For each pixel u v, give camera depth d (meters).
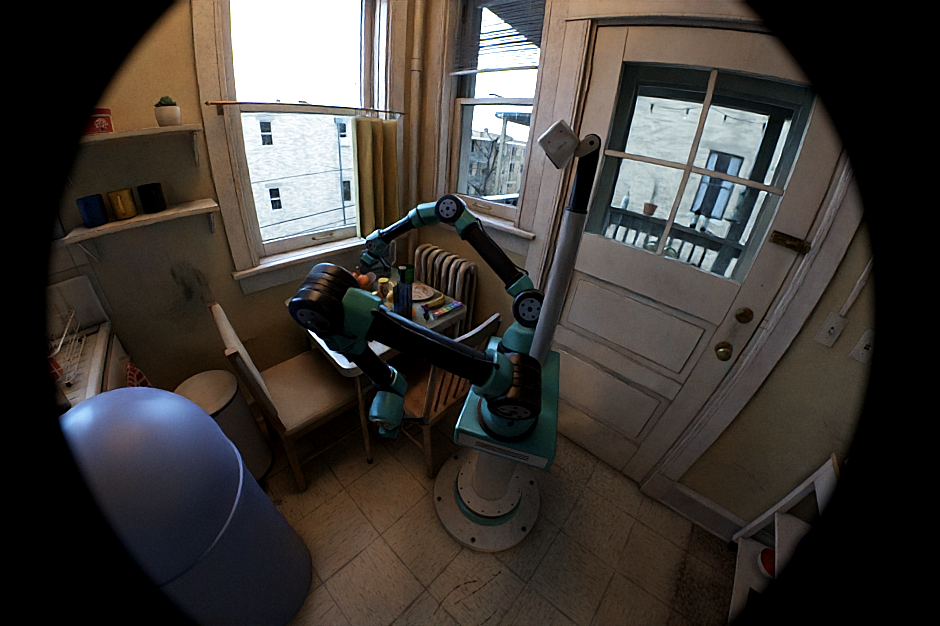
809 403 0.783
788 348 0.806
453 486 1.351
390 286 1.609
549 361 1.057
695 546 1.114
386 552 1.094
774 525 0.939
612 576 1.036
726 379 0.990
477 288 1.784
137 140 0.748
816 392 0.760
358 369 1.070
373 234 1.156
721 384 1.008
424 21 1.341
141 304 0.949
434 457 1.530
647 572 1.037
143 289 0.939
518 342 0.984
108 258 0.806
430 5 1.290
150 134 0.662
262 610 0.669
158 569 0.380
